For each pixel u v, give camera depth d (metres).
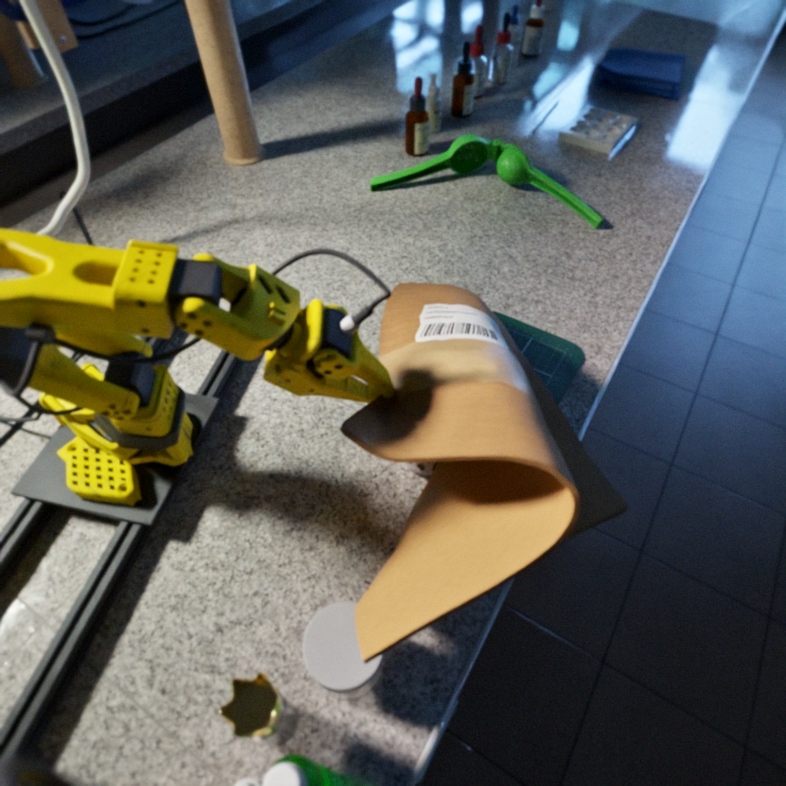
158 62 1.108
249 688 0.322
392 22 1.231
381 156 0.855
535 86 1.009
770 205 2.279
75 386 0.339
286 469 0.500
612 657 1.195
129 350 0.384
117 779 0.354
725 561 1.326
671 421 1.591
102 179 0.822
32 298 0.289
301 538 0.457
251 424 0.532
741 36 1.151
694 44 1.127
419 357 0.416
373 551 0.449
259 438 0.521
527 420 0.344
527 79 1.029
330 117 0.941
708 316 1.865
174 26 1.233
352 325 0.354
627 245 0.703
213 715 0.377
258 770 0.356
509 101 0.971
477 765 1.075
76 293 0.295
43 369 0.328
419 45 1.143
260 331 0.328
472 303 0.466
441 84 1.020
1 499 0.484
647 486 1.458
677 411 1.613
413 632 0.318
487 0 1.318
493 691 1.156
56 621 0.417
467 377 0.383
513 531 0.349
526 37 1.072
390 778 0.353
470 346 0.408
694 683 1.161
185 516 0.471
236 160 0.840
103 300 0.297
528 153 0.855
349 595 0.427
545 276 0.667
